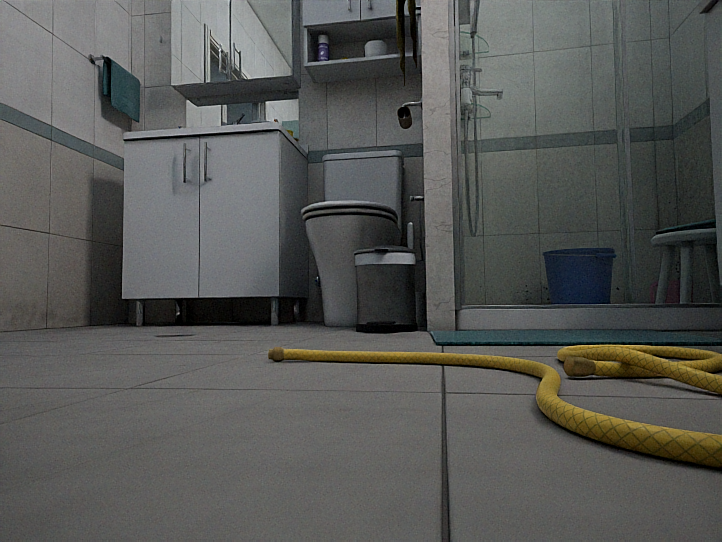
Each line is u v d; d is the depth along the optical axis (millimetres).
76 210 2237
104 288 2405
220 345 1059
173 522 198
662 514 201
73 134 2234
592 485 231
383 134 2418
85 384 555
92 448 303
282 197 2057
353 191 2231
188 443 308
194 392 489
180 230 2079
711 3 1235
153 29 2662
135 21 2682
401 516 199
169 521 199
